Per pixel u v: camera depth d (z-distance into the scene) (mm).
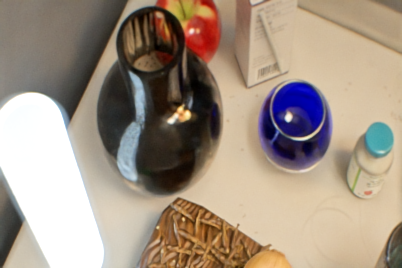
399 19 790
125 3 922
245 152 746
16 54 699
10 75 702
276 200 730
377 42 789
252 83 762
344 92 764
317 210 725
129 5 806
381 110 756
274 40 714
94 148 753
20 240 725
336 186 732
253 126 755
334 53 778
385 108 757
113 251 719
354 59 776
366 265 707
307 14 795
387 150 657
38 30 726
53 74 792
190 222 680
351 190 731
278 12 680
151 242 669
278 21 692
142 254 670
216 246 674
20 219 831
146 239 721
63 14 767
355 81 768
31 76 744
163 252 665
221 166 742
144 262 665
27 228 729
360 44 781
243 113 760
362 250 711
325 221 721
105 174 744
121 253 718
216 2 802
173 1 730
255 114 759
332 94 764
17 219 823
